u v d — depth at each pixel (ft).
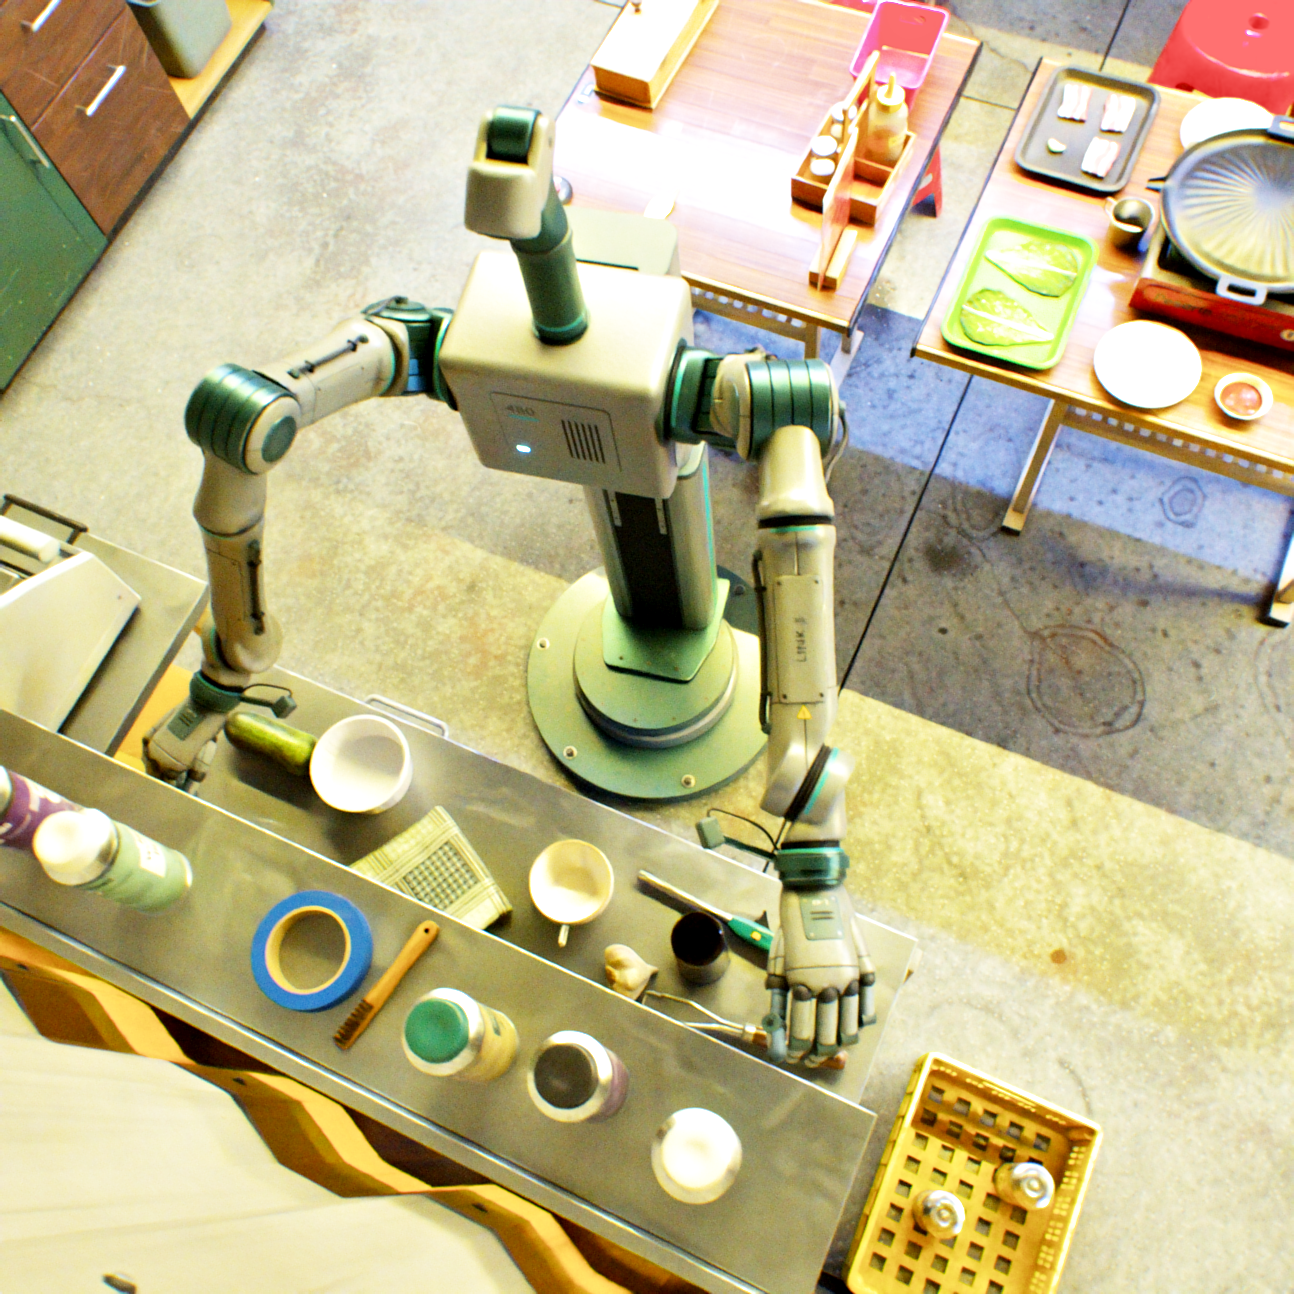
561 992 3.866
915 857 7.895
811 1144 3.638
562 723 8.286
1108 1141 7.184
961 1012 7.521
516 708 8.520
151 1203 2.688
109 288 10.234
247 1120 3.788
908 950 4.992
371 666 8.737
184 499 9.398
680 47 7.284
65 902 4.120
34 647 5.209
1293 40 8.192
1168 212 6.169
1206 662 8.204
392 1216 3.119
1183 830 7.808
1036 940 7.639
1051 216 6.711
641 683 8.013
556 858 5.192
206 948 4.019
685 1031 3.789
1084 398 6.275
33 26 8.526
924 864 7.873
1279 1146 7.095
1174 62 8.433
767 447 3.616
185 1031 5.206
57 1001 4.280
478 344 4.568
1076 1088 7.304
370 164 10.485
